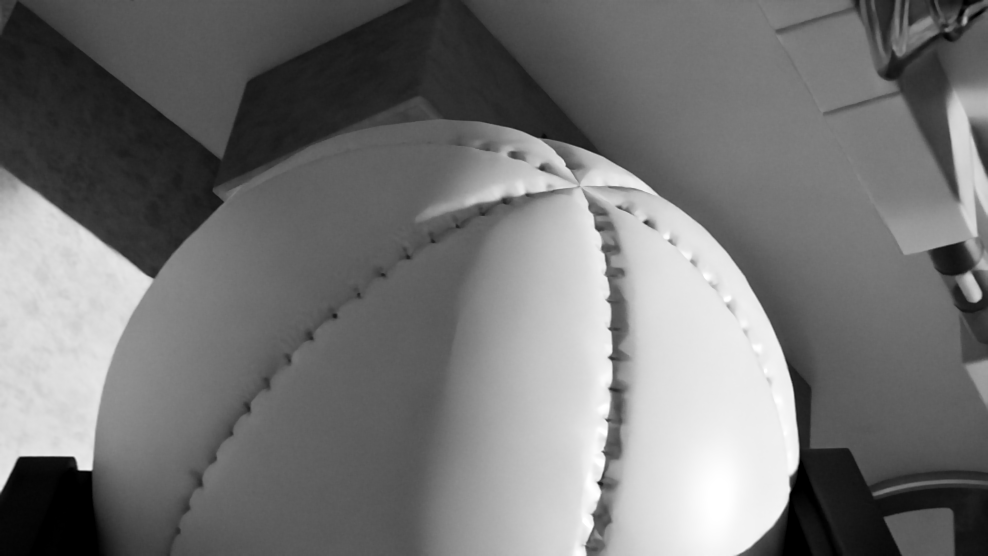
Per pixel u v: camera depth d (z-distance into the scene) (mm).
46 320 483
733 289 149
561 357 132
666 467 134
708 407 137
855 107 416
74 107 520
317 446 130
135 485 140
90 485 156
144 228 526
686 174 509
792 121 486
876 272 532
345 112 453
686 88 482
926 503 607
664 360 136
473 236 136
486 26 473
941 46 456
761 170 504
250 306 136
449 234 137
